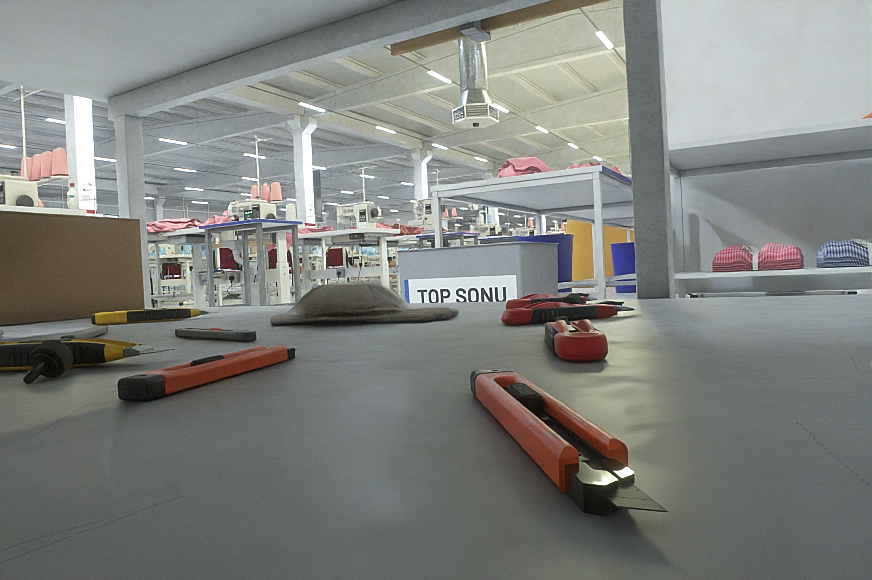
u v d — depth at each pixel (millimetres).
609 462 152
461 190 3063
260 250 3754
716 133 3363
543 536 126
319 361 409
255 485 167
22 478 180
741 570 107
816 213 3137
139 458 197
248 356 374
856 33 3001
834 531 120
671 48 3458
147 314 924
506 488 156
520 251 2390
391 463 181
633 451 180
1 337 758
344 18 1189
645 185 914
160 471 182
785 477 151
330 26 1207
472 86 13634
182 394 309
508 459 179
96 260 1177
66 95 16032
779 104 3197
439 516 140
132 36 1210
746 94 3275
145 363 439
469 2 1051
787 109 3180
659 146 901
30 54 1262
